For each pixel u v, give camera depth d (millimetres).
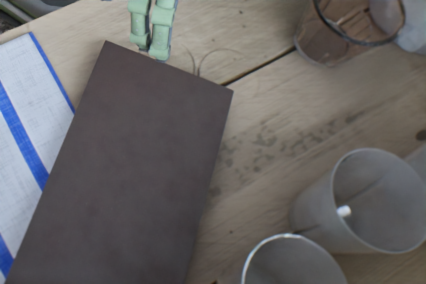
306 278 500
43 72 580
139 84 561
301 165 551
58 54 596
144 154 526
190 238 492
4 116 556
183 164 525
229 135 563
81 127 533
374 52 618
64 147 522
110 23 618
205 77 592
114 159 521
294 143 562
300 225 523
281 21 631
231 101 581
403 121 580
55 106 562
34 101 564
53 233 483
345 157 558
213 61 602
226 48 610
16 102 563
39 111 559
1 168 530
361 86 597
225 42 614
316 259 508
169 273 476
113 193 505
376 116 581
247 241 514
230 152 554
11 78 575
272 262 505
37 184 525
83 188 505
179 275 476
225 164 548
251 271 501
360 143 566
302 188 540
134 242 486
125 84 560
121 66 569
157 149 529
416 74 607
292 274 501
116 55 575
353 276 503
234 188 537
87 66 591
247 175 544
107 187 507
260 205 530
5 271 487
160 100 555
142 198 505
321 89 593
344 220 527
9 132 548
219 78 592
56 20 617
